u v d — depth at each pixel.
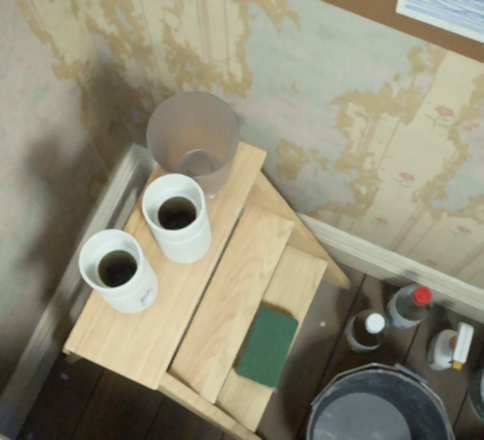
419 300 1.627
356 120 1.196
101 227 1.791
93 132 1.538
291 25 1.019
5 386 1.661
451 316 1.869
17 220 1.362
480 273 1.605
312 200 1.635
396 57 0.981
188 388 1.313
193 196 1.097
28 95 1.206
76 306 1.832
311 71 1.112
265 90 1.237
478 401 1.740
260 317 1.589
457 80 0.970
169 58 1.282
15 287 1.483
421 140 1.164
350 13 0.935
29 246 1.465
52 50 1.221
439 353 1.746
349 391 1.777
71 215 1.614
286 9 0.988
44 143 1.337
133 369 1.161
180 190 1.099
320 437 1.798
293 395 1.827
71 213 1.609
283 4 0.981
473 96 0.988
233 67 1.209
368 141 1.247
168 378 1.243
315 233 1.782
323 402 1.624
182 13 1.118
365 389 1.775
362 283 1.896
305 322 1.871
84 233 1.743
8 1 1.038
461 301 1.765
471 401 1.801
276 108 1.282
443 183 1.272
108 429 1.814
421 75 0.995
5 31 1.063
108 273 1.145
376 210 1.525
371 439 1.795
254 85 1.237
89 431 1.813
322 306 1.880
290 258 1.672
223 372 1.390
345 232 1.738
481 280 1.643
